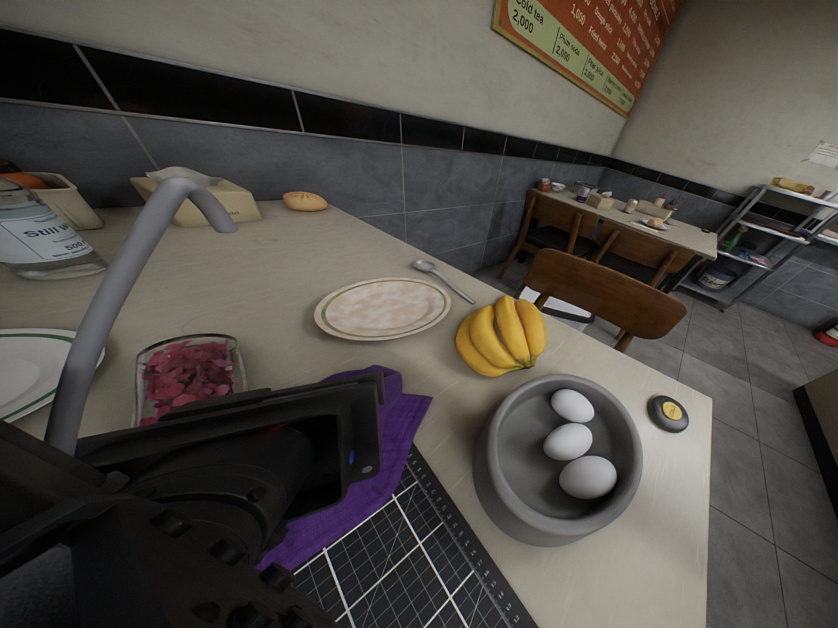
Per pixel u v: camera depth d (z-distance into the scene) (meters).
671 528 0.283
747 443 1.116
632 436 0.303
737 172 2.014
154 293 0.371
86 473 0.070
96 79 0.425
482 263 1.739
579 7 1.079
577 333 0.528
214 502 0.086
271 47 0.545
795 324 2.329
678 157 2.141
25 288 0.332
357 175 0.816
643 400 0.423
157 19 0.437
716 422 1.171
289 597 0.058
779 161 1.876
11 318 0.299
